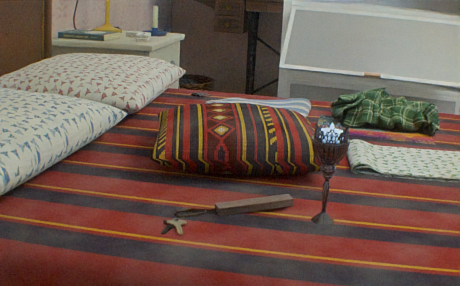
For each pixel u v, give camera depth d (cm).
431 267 84.9
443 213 105.6
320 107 185.3
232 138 114.3
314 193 112.7
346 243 92.1
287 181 118.4
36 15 200.0
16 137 101.3
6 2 179.6
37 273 84.5
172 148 112.9
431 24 243.0
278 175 121.6
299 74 266.1
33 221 93.1
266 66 388.7
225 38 388.5
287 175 121.9
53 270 84.2
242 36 386.4
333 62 243.0
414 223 100.8
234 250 87.8
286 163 114.6
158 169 121.2
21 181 98.6
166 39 230.5
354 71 239.5
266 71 389.5
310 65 244.2
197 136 114.6
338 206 106.9
